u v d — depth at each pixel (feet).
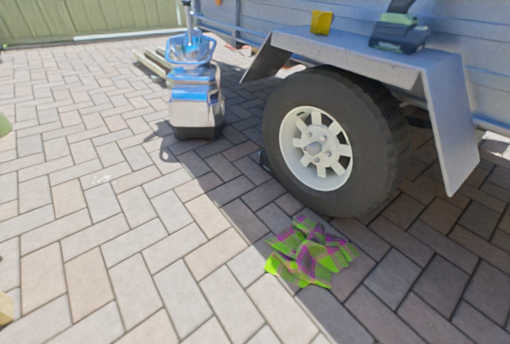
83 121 5.094
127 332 2.192
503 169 4.365
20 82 6.570
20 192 3.445
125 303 2.367
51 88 6.354
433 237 3.140
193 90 3.893
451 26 1.998
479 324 2.368
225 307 2.375
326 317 2.345
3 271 2.566
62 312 2.286
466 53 2.002
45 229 2.985
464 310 2.464
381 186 2.306
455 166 1.813
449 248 3.022
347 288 2.574
